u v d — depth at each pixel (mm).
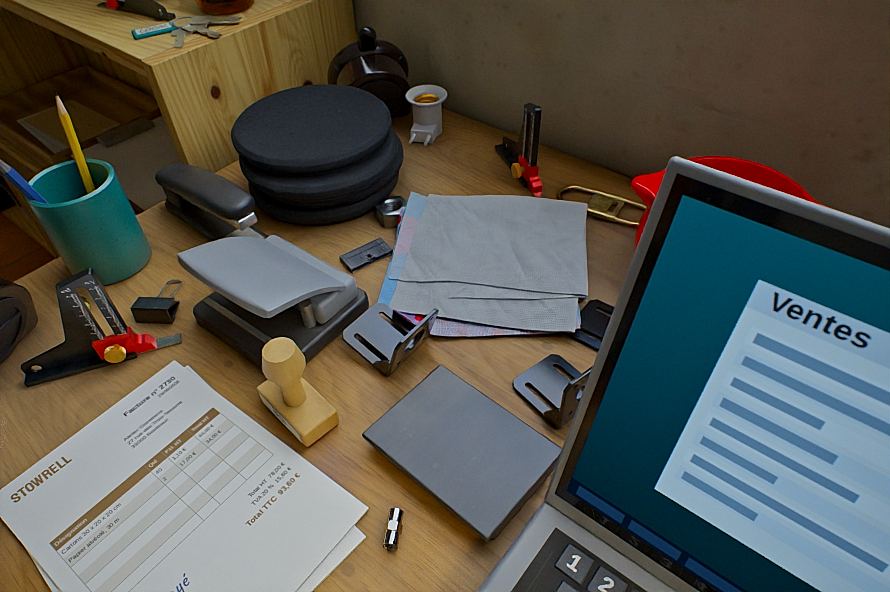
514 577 349
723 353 280
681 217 272
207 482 410
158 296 535
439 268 538
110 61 1339
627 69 592
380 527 388
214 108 684
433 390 441
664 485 322
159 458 424
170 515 394
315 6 731
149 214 632
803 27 479
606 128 645
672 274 283
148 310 512
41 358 473
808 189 549
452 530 386
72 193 553
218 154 715
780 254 252
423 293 525
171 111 646
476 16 668
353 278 500
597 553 357
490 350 489
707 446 300
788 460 277
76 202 495
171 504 400
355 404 456
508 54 671
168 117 652
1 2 783
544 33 626
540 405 446
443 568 369
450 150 703
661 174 501
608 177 656
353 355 490
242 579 365
